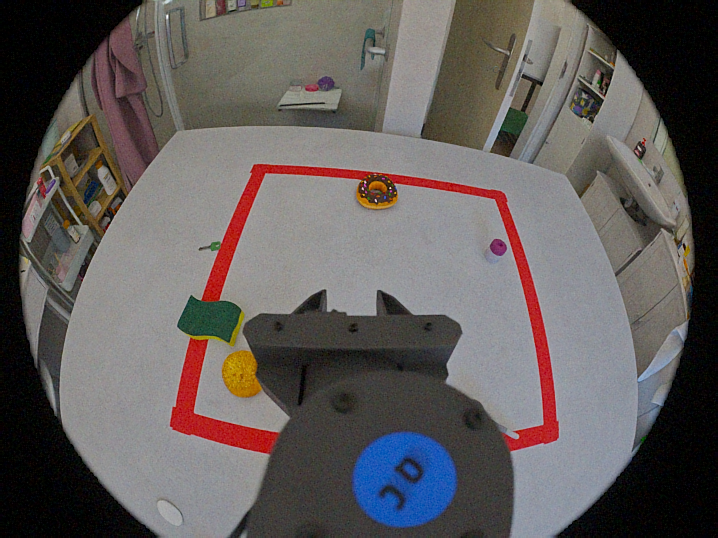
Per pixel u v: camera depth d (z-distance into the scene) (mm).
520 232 621
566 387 409
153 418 327
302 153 710
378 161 713
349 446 52
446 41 1206
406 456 51
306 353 144
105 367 350
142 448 289
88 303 411
